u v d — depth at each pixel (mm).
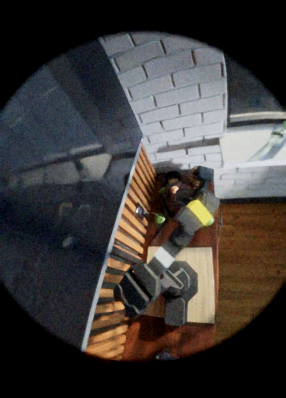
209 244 753
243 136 752
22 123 224
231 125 815
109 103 467
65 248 305
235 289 1000
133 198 775
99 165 419
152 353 562
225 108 676
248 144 712
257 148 679
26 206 235
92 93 390
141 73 616
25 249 228
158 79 626
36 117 248
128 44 512
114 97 495
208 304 599
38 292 238
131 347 606
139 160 861
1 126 190
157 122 825
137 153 658
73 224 329
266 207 1221
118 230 684
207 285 643
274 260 988
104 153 442
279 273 921
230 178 1094
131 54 548
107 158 455
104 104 442
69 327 287
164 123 821
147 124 849
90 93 383
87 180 375
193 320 584
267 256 1026
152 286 336
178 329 594
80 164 354
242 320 860
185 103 699
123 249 667
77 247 336
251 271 1020
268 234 1104
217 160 981
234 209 1330
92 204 389
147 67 587
